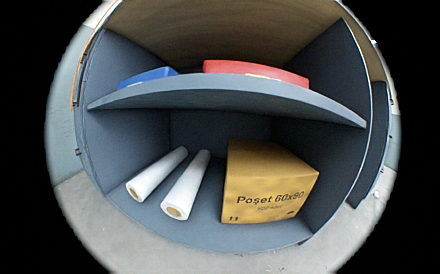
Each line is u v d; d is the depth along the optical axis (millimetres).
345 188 107
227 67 202
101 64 132
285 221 240
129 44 222
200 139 824
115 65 208
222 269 122
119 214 206
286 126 543
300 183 215
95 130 187
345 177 120
